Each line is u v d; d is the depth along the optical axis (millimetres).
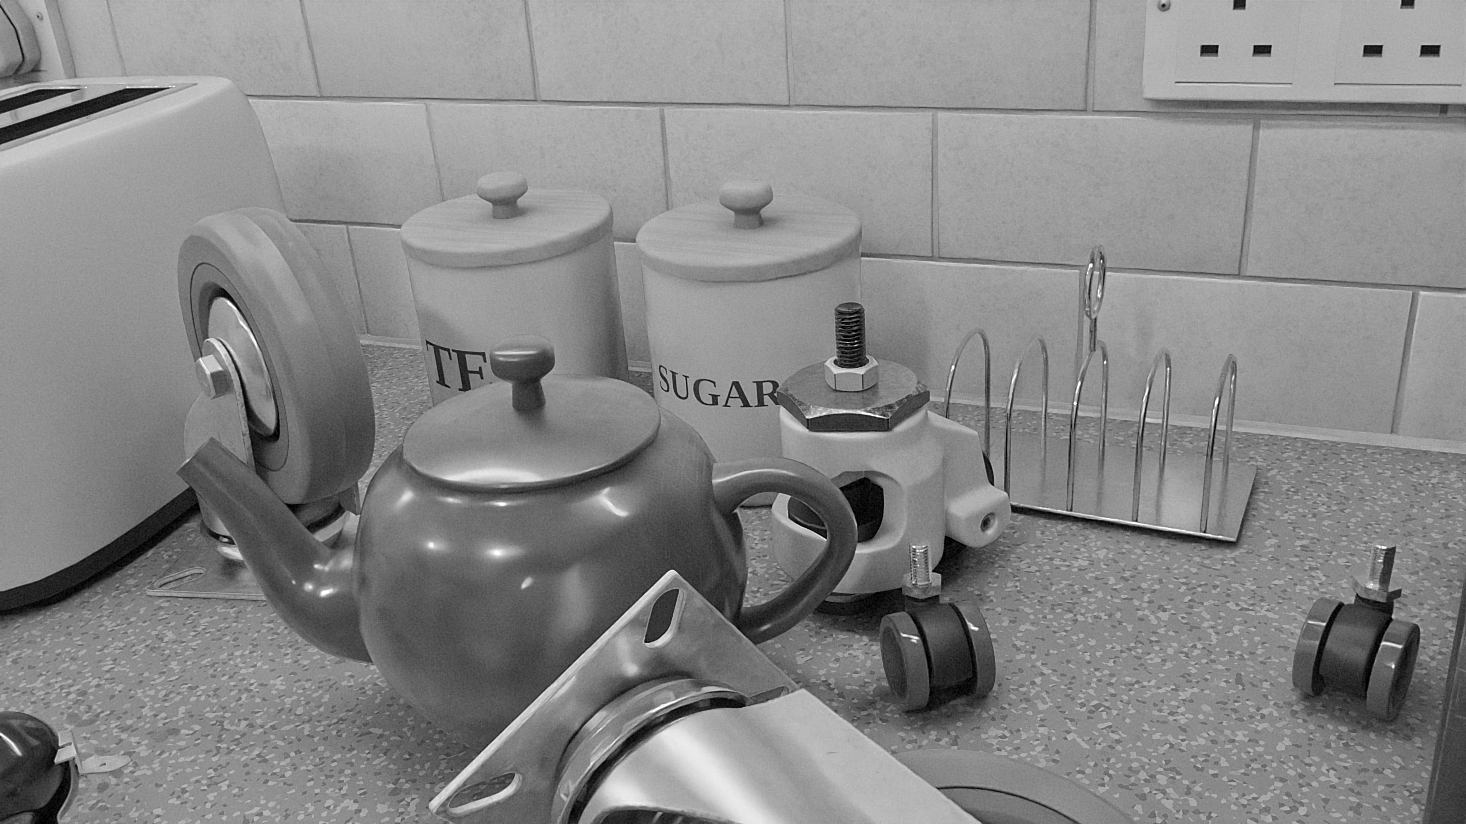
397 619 438
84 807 477
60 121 668
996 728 482
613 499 436
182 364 657
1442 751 340
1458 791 338
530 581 422
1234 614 535
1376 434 657
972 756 386
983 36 649
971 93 663
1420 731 465
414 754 491
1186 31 605
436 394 689
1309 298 643
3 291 558
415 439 461
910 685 476
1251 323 658
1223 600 545
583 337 667
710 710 366
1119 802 444
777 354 608
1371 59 581
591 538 427
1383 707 458
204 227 531
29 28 860
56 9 860
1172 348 678
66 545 599
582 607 426
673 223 646
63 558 599
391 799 470
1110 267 675
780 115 706
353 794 474
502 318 647
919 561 492
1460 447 644
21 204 564
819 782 359
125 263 618
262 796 476
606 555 428
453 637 428
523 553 423
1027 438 675
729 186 625
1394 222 614
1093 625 535
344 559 489
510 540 424
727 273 591
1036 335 628
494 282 639
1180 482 623
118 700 535
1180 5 601
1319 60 589
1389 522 590
